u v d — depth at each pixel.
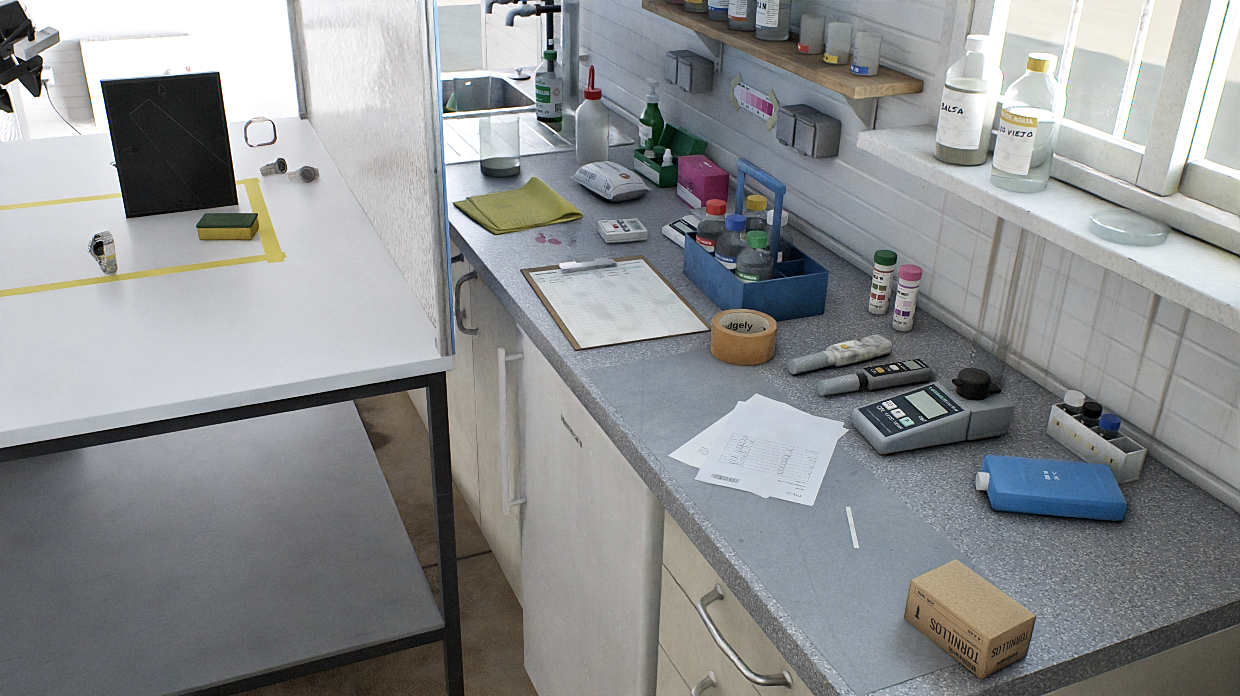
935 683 1.073
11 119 4.708
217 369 1.804
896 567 1.230
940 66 1.694
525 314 1.792
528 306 1.813
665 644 1.559
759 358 1.643
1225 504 1.352
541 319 1.771
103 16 4.790
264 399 1.766
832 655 1.104
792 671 1.216
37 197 2.499
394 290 2.093
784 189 1.722
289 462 2.600
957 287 1.748
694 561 1.415
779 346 1.704
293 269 2.170
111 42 4.762
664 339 1.717
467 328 2.306
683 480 1.373
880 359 1.673
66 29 4.755
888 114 1.834
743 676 1.336
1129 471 1.381
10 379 1.761
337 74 2.497
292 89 5.240
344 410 2.816
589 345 1.685
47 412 1.674
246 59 5.100
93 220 2.381
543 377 1.816
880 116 1.855
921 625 1.132
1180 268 1.240
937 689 1.066
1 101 2.119
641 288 1.877
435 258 1.777
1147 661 1.171
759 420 1.501
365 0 2.060
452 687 2.201
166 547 2.308
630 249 2.041
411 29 1.753
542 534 1.978
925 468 1.410
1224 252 1.285
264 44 5.103
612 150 2.577
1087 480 1.337
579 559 1.801
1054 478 1.337
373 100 2.147
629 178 2.263
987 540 1.278
